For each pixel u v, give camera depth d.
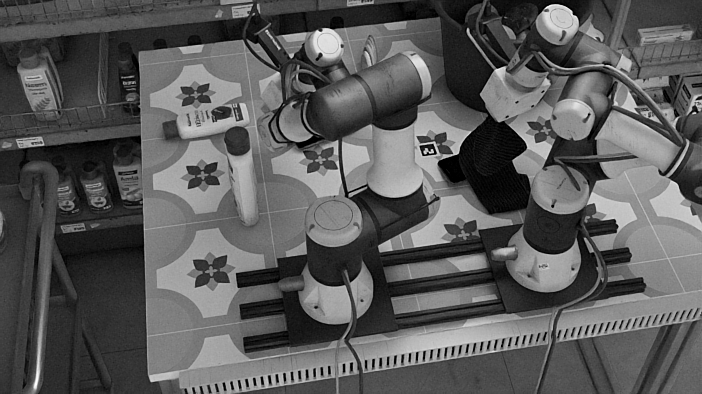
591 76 1.346
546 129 1.845
